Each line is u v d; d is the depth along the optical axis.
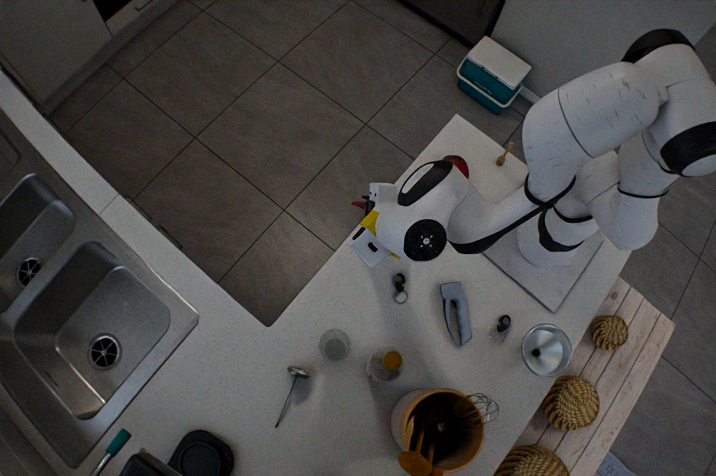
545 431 1.212
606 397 1.250
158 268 1.120
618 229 0.843
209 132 2.209
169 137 2.186
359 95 2.331
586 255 1.209
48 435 0.976
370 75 2.372
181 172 2.139
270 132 2.233
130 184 2.102
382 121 2.298
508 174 1.271
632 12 1.625
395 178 2.214
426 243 0.720
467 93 2.370
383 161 2.235
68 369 1.179
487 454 1.058
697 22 1.455
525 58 2.208
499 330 1.136
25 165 1.165
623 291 1.345
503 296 1.170
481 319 1.149
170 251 1.135
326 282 1.145
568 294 1.186
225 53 2.350
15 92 1.233
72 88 2.207
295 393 1.065
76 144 2.140
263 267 2.043
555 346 1.084
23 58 1.764
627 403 1.249
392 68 2.396
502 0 2.119
